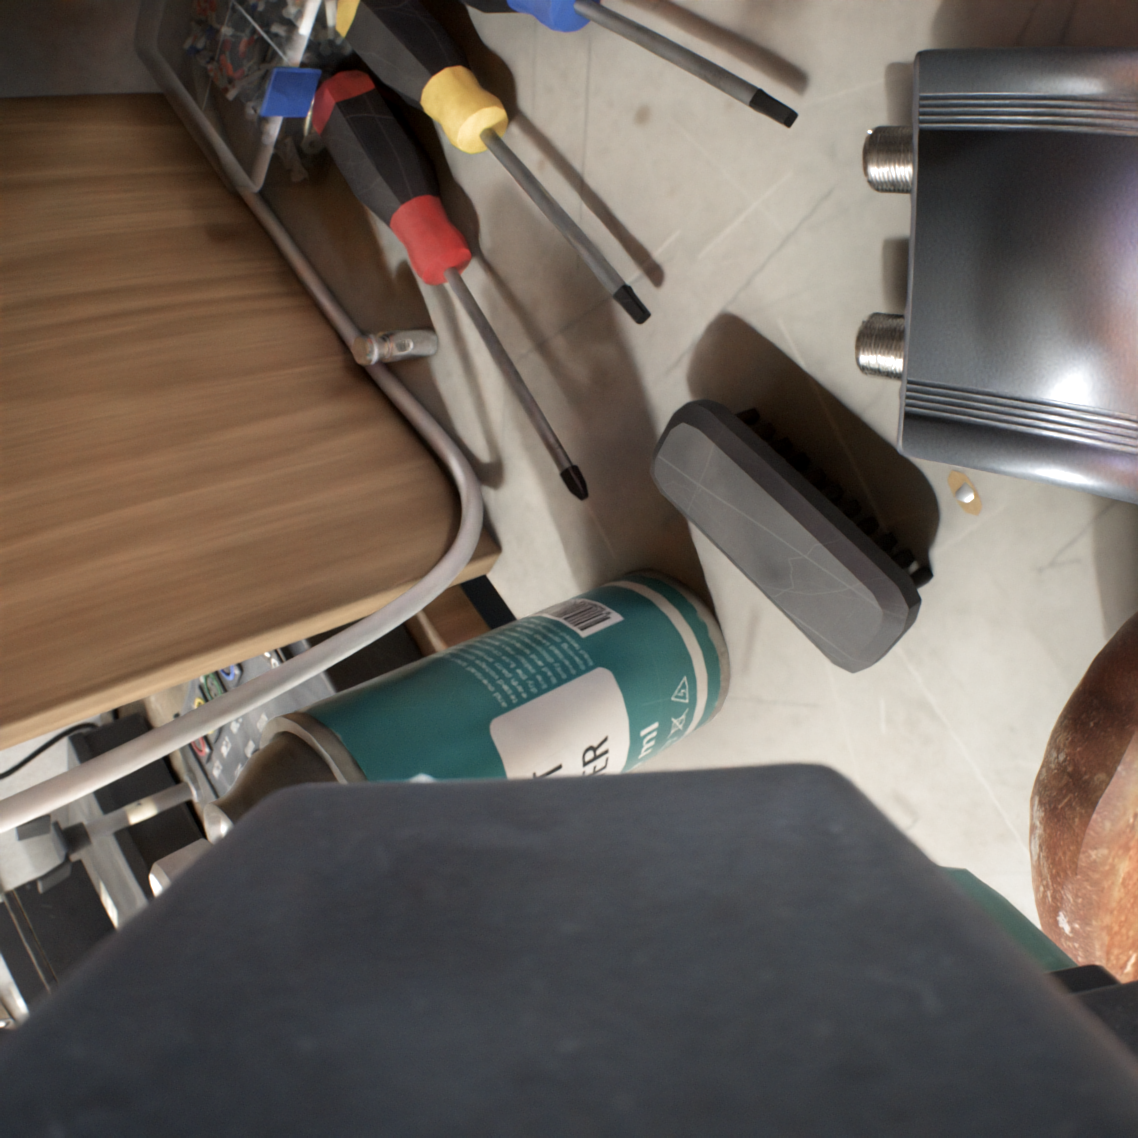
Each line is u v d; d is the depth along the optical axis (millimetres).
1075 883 136
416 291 344
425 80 271
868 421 231
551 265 291
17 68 373
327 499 326
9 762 940
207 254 373
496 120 272
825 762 274
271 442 329
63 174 360
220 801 200
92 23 380
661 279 263
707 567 285
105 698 248
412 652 412
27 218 333
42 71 384
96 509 276
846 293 223
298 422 341
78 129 383
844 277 222
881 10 189
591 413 299
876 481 234
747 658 284
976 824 242
